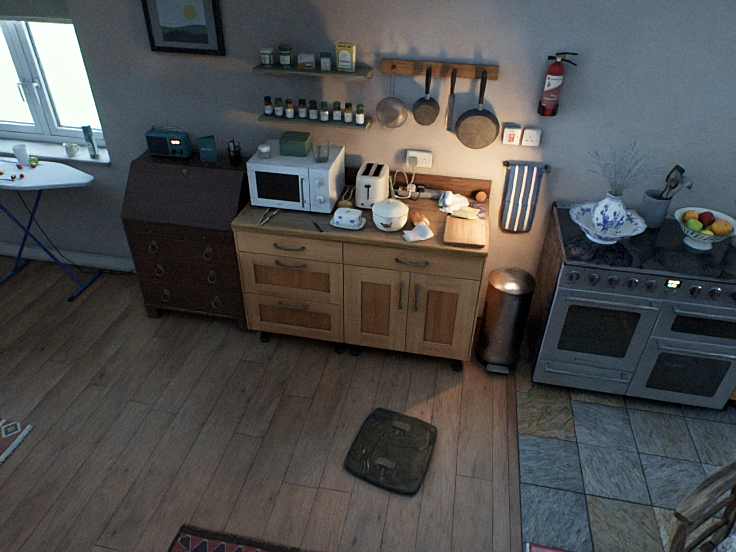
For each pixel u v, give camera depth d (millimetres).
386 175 2980
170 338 3440
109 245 3955
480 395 3078
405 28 2730
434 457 2727
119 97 3263
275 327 3245
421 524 2430
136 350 3343
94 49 3121
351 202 3074
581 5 2524
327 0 2728
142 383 3118
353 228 2801
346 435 2832
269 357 3310
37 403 2979
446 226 2819
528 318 3421
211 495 2533
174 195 3131
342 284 2960
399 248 2742
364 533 2391
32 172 3417
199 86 3122
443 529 2412
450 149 3040
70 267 4088
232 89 3093
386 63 2824
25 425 2847
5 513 2443
